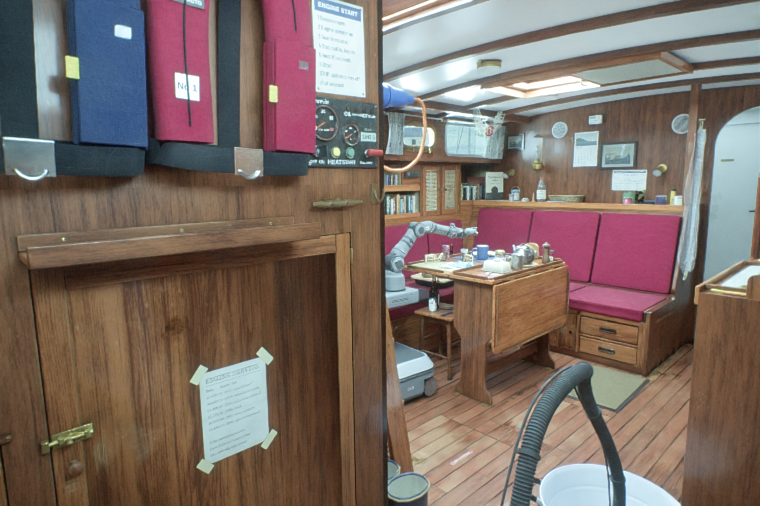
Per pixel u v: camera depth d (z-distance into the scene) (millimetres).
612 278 3695
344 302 1197
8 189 718
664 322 3247
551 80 3277
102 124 729
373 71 1189
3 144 643
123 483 878
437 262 3178
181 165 807
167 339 908
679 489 1966
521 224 4330
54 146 683
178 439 942
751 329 1423
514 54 2528
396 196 4121
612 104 4044
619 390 2868
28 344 754
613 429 2444
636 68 2622
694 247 3588
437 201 4441
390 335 1614
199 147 830
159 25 774
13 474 757
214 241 834
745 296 1444
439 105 3684
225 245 849
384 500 1373
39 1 722
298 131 969
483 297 2670
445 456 2225
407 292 2778
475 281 2649
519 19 1970
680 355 3449
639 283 3553
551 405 806
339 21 1103
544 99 3854
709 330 1502
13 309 737
